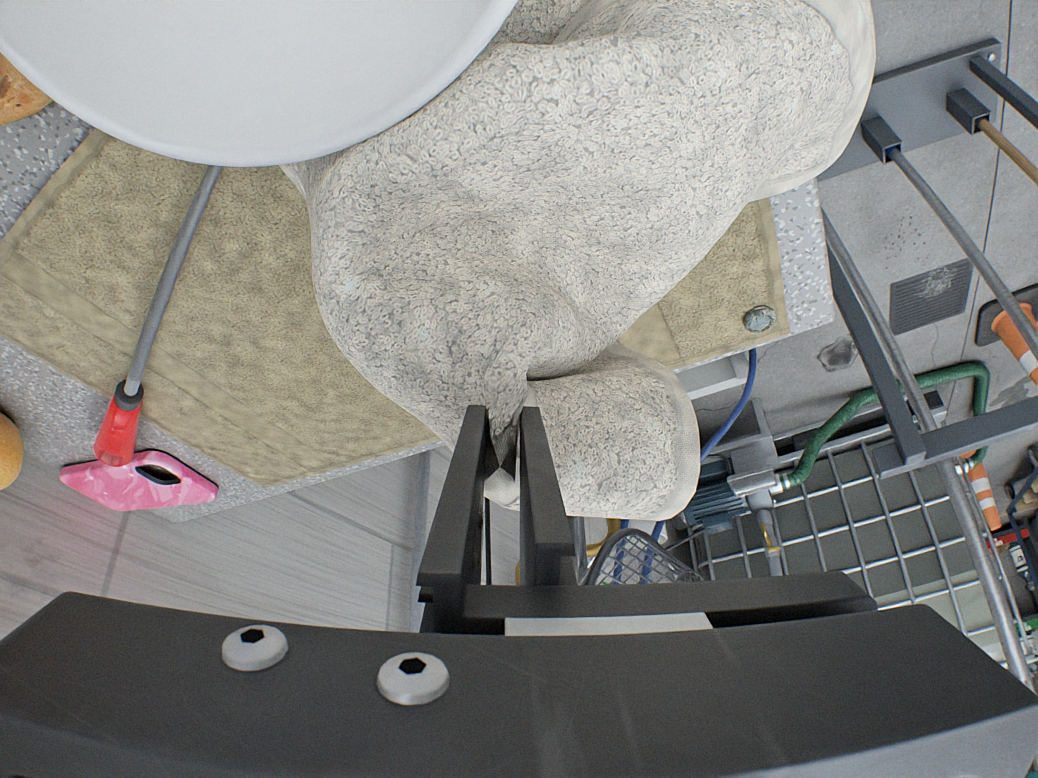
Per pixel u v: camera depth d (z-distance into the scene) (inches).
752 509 76.08
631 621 2.25
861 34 5.06
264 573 23.31
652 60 3.90
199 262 8.91
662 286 6.67
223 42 4.79
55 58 3.71
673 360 11.81
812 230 9.06
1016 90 32.20
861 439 81.34
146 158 7.09
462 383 5.23
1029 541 154.01
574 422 5.88
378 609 29.17
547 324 5.26
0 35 3.26
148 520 18.98
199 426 13.44
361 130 4.34
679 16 4.00
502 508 45.66
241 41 4.86
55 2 3.64
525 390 5.10
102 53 4.06
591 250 6.19
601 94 4.04
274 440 14.09
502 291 5.22
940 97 39.20
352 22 4.91
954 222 33.08
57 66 3.73
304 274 9.35
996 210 50.34
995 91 34.32
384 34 4.70
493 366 4.96
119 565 17.25
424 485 35.24
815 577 2.57
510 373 4.87
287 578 24.40
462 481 3.27
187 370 11.44
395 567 31.68
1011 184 47.33
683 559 100.71
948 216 33.58
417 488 35.32
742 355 54.78
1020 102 31.67
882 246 55.41
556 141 4.39
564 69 3.90
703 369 60.72
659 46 3.87
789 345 69.73
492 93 4.02
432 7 4.40
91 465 15.16
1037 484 100.92
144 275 9.02
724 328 10.98
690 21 3.98
